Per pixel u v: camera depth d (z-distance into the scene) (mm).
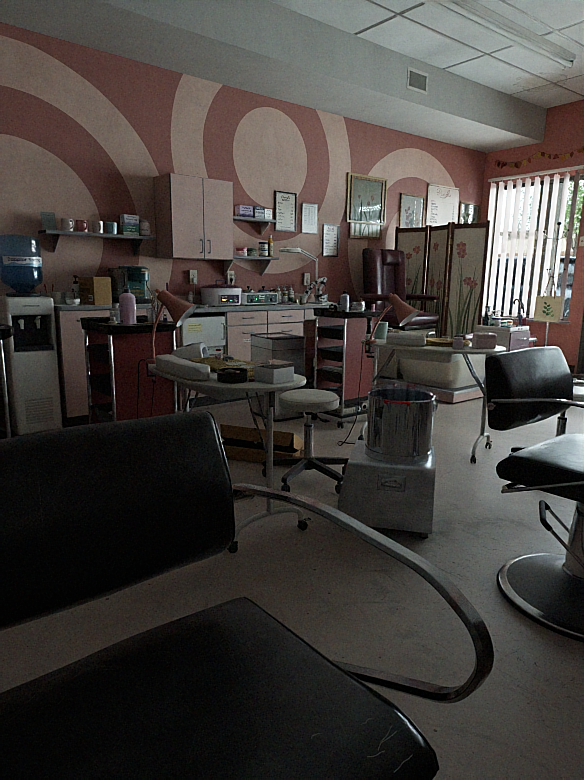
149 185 4591
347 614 1919
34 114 3993
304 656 870
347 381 4228
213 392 2442
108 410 3150
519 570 2135
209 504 978
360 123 5930
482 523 2643
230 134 4984
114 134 4355
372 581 2126
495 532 2553
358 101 5276
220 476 999
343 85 4846
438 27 4594
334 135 5734
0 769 679
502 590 2059
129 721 745
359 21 4489
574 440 2103
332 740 700
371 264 5869
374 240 6350
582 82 5870
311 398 2955
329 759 674
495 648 1762
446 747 1396
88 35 3947
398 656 1715
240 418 4511
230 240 4822
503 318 7415
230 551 2315
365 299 5857
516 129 6437
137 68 4389
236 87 4932
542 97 6335
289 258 5623
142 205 4581
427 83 5378
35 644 1757
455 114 5722
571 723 1482
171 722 746
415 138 6500
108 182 4382
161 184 4508
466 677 1634
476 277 5871
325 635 1807
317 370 4404
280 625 953
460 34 4721
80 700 781
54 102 4061
